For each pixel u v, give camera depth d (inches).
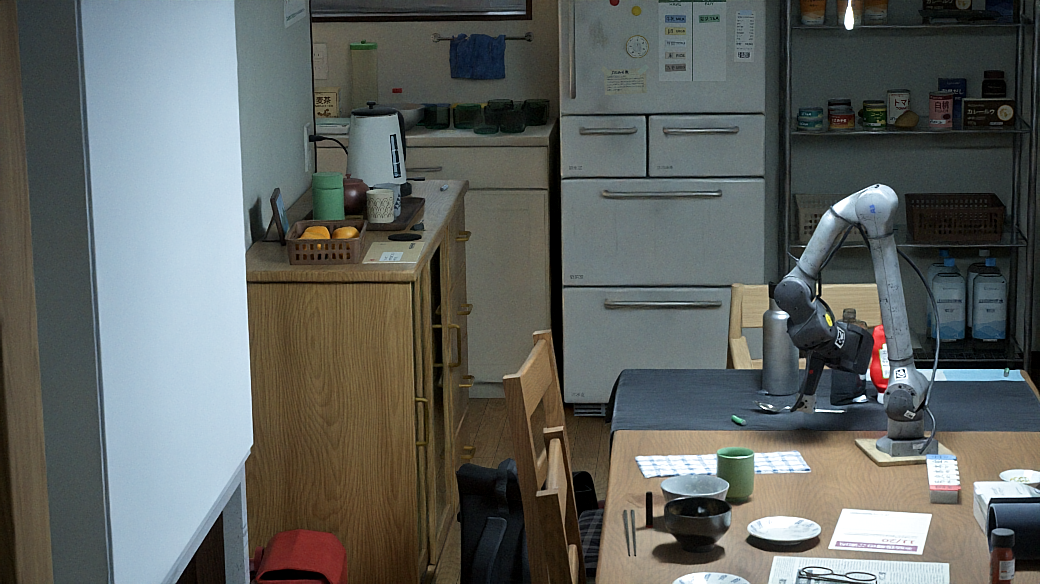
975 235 282.09
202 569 196.20
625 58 265.86
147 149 134.53
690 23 264.41
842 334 166.16
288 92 225.12
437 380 225.61
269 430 196.23
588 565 169.44
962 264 296.01
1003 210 281.23
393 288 192.74
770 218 296.65
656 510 151.57
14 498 102.28
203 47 150.53
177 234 142.53
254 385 195.48
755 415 174.34
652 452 165.06
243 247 164.19
